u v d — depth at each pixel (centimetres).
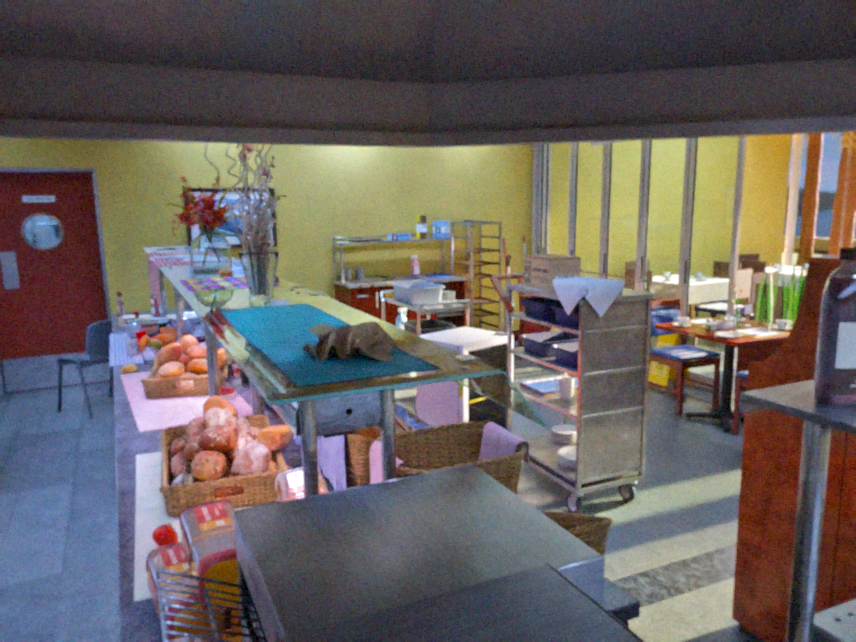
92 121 154.9
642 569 324.4
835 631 99.9
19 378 649.1
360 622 68.7
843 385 90.4
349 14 159.0
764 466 259.8
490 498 107.0
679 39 163.9
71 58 151.0
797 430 245.7
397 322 617.7
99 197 648.3
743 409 98.0
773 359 252.0
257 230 237.9
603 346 362.1
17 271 634.6
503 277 430.2
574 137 174.6
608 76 176.3
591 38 166.6
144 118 159.2
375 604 79.4
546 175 822.6
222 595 127.8
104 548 352.4
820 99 166.1
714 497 401.1
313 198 734.4
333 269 756.3
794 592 94.9
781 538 256.0
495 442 191.2
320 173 733.3
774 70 167.3
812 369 238.3
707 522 370.5
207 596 98.8
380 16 161.8
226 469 204.6
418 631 67.1
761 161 1006.6
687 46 165.5
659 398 599.9
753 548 268.0
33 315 645.8
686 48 166.0
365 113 181.1
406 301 589.1
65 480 440.6
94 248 658.3
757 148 999.0
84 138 152.1
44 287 645.9
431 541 93.8
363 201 758.6
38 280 642.9
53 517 388.7
